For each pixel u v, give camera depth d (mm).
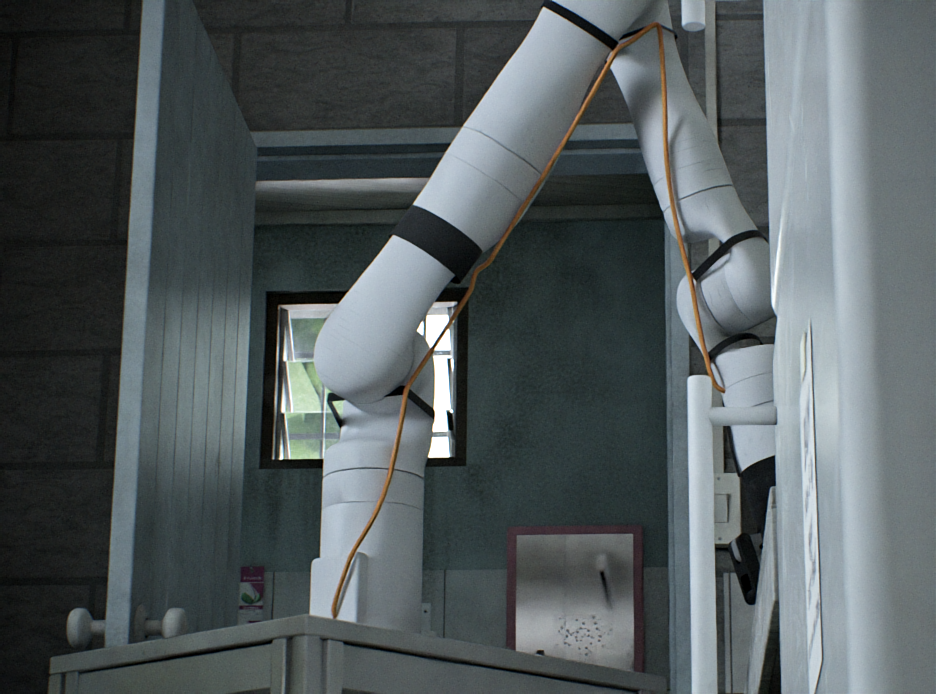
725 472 3539
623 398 5089
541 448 5065
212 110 3321
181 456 3072
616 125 3710
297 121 3747
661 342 5122
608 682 1891
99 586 3540
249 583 4995
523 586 4961
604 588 4950
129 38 3806
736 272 1913
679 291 1952
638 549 4972
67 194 3731
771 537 1165
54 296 3680
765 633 1293
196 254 3190
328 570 1886
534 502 5031
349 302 1932
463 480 5054
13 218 3724
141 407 2823
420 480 1926
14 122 3773
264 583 5011
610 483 5034
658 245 5189
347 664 1655
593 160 3796
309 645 1625
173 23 3037
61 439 3612
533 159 1938
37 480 3595
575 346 5130
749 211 3661
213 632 1696
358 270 5209
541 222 5219
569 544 4982
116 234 3708
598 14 1935
